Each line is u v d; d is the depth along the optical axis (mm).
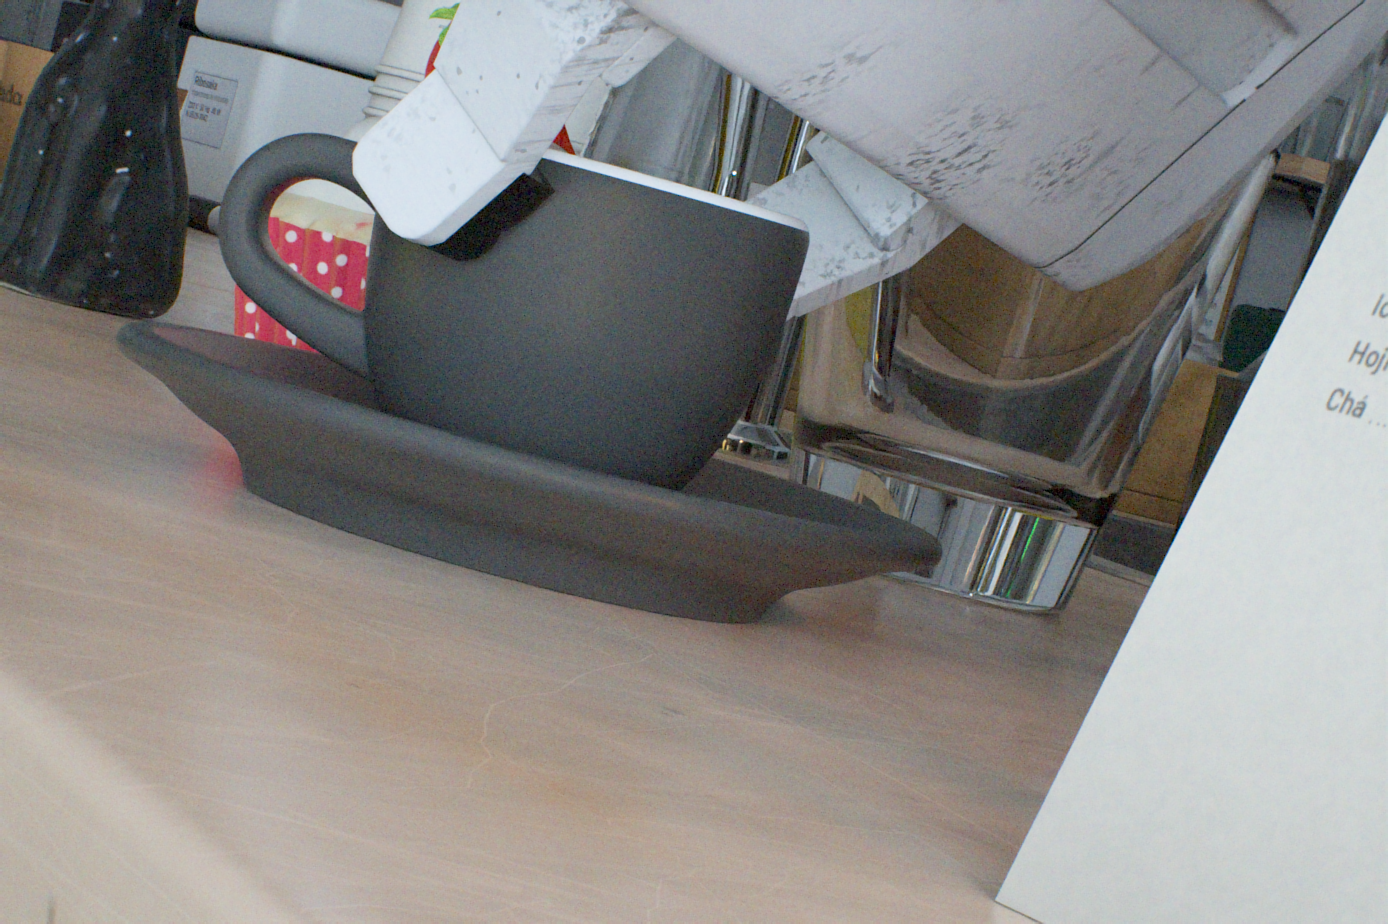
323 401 461
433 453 456
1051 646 608
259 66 1778
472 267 487
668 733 370
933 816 361
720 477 558
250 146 1776
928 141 505
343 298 583
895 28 475
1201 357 4620
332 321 512
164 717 296
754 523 464
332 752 302
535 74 459
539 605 458
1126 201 556
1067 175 538
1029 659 572
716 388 497
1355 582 302
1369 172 322
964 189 524
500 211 477
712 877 291
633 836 300
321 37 1779
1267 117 559
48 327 727
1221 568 314
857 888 305
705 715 392
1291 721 301
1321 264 322
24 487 434
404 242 495
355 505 480
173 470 504
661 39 461
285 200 592
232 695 318
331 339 512
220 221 514
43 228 814
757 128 986
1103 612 727
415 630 398
